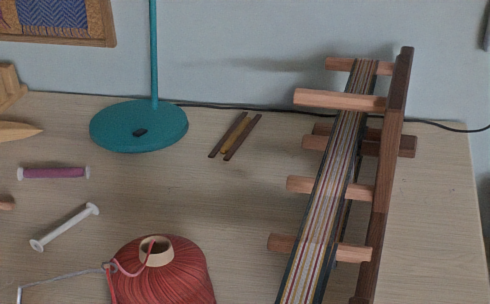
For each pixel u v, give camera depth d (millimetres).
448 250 880
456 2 1036
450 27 1063
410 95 1153
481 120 1160
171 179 1019
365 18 1078
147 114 1140
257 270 854
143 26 1157
